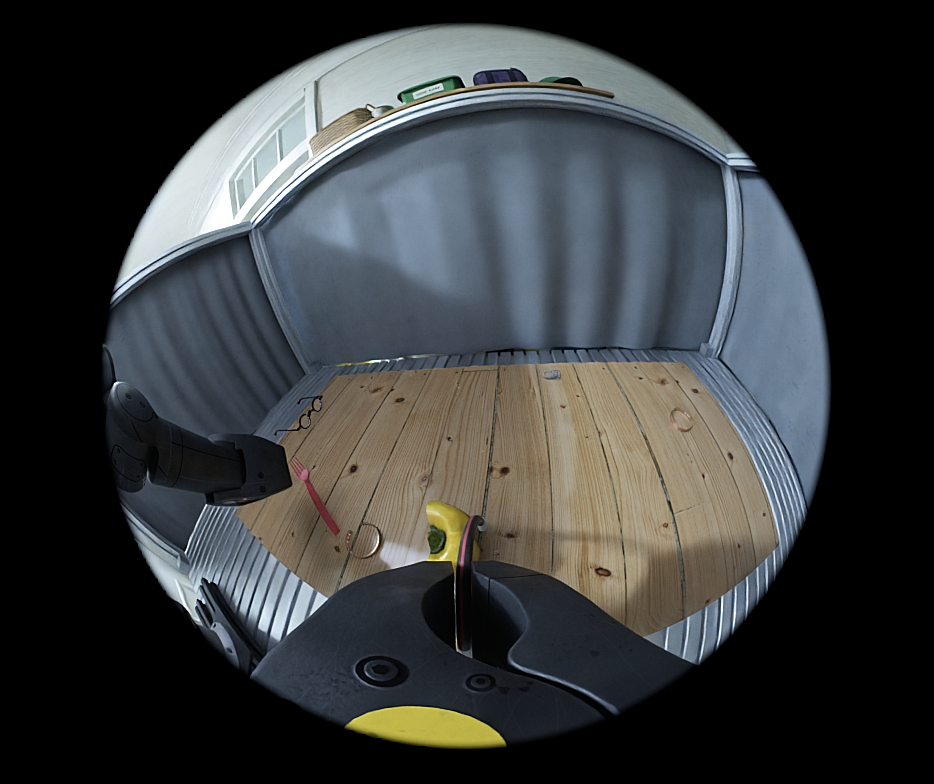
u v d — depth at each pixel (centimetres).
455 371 52.8
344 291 53.0
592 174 24.6
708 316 33.8
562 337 52.7
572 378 42.9
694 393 30.2
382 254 45.4
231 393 40.0
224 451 12.6
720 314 30.1
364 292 51.8
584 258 38.3
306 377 70.1
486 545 21.1
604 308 44.4
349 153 24.7
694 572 8.2
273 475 18.1
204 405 29.6
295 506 26.8
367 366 65.4
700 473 18.1
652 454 24.4
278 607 10.8
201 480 8.0
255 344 49.2
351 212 37.2
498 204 34.7
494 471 29.6
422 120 19.9
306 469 32.8
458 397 44.6
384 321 57.3
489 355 56.6
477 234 39.5
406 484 29.8
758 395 18.8
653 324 42.1
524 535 21.2
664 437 25.7
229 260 31.6
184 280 16.9
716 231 18.2
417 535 23.1
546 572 16.8
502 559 19.3
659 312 39.6
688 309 36.6
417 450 35.0
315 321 60.8
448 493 27.8
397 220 39.5
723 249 19.8
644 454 24.9
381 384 54.2
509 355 55.0
